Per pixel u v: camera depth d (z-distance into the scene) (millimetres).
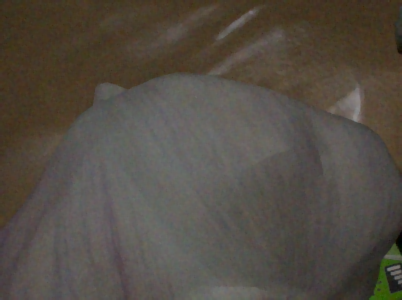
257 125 82
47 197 89
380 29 311
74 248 81
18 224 89
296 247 84
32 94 308
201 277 84
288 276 87
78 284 78
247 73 308
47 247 81
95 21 313
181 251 83
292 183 81
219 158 81
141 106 89
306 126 84
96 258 80
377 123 303
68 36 312
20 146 305
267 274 85
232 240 82
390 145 302
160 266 83
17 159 304
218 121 83
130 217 84
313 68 308
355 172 85
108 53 311
